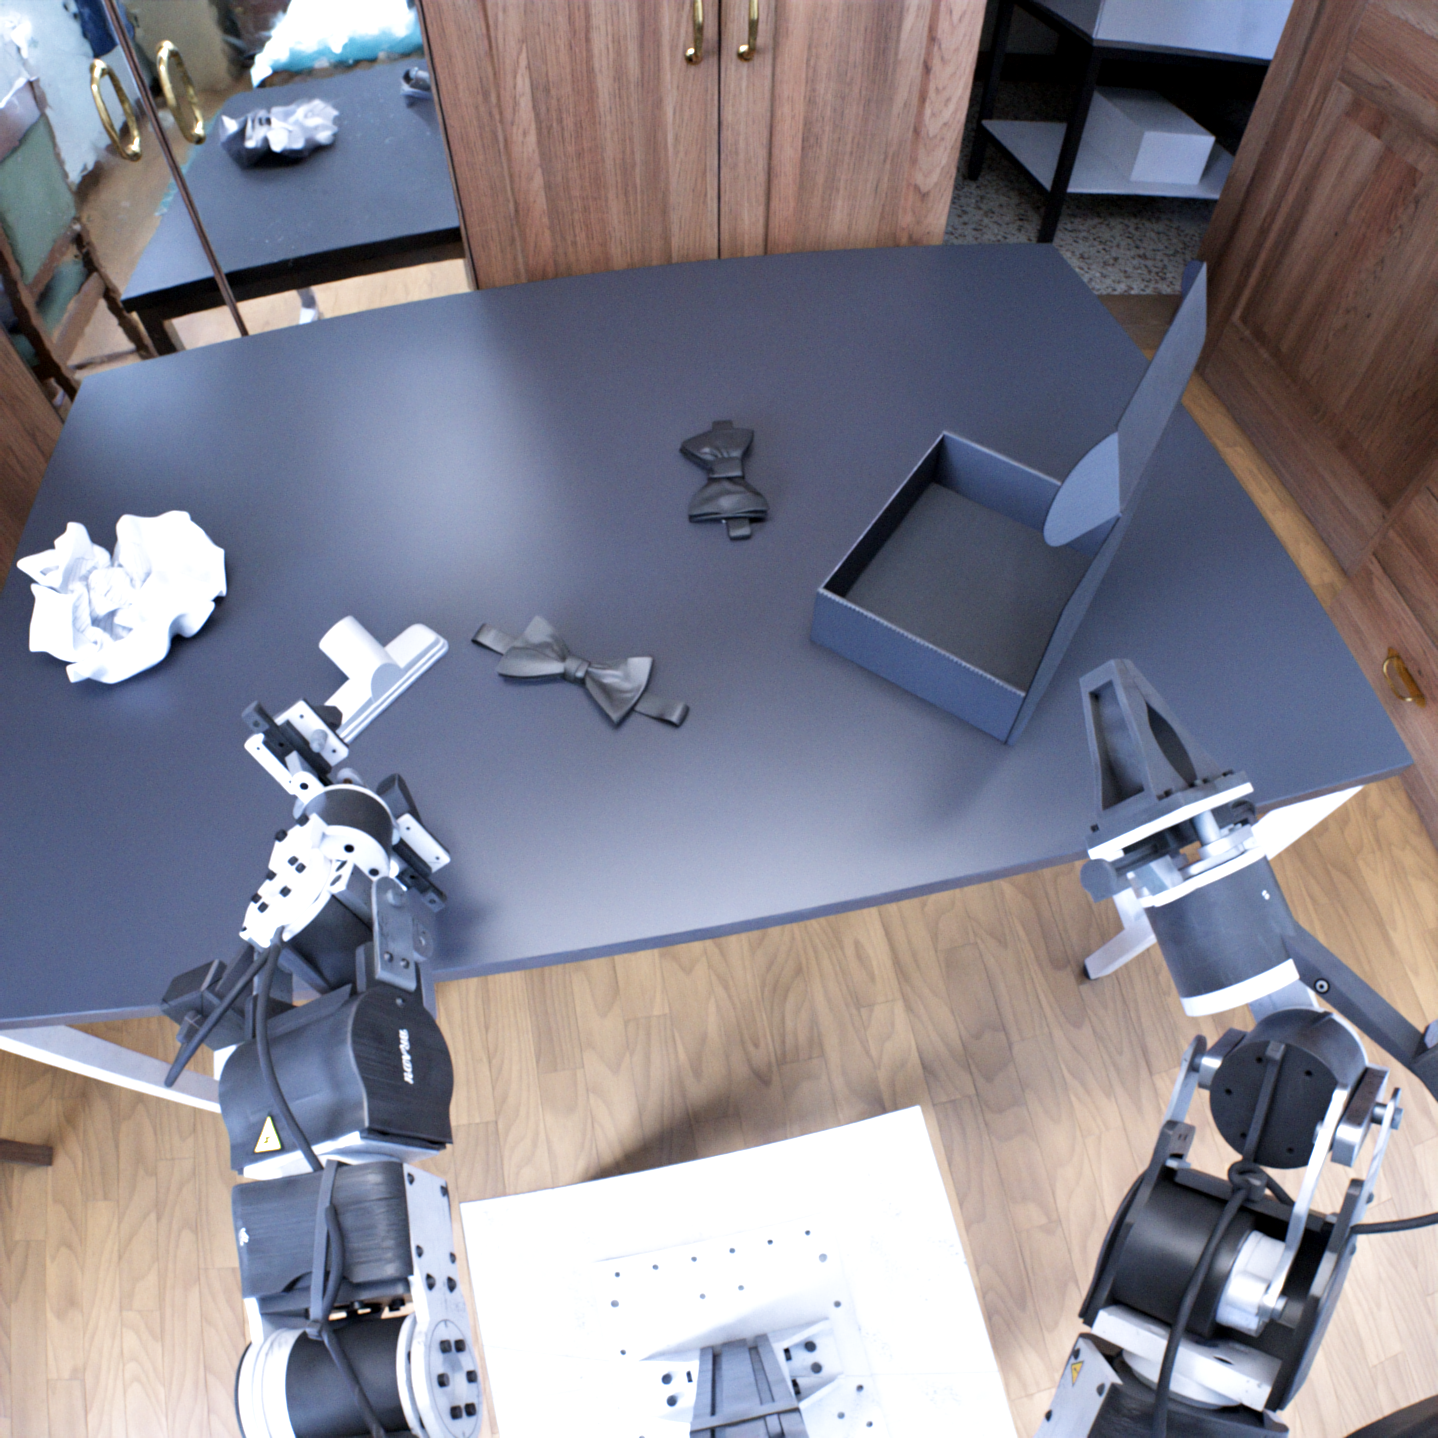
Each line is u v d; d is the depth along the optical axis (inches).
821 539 31.75
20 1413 36.79
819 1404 25.75
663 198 42.50
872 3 34.72
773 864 25.29
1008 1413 25.59
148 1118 47.05
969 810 26.14
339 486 33.49
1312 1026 12.10
